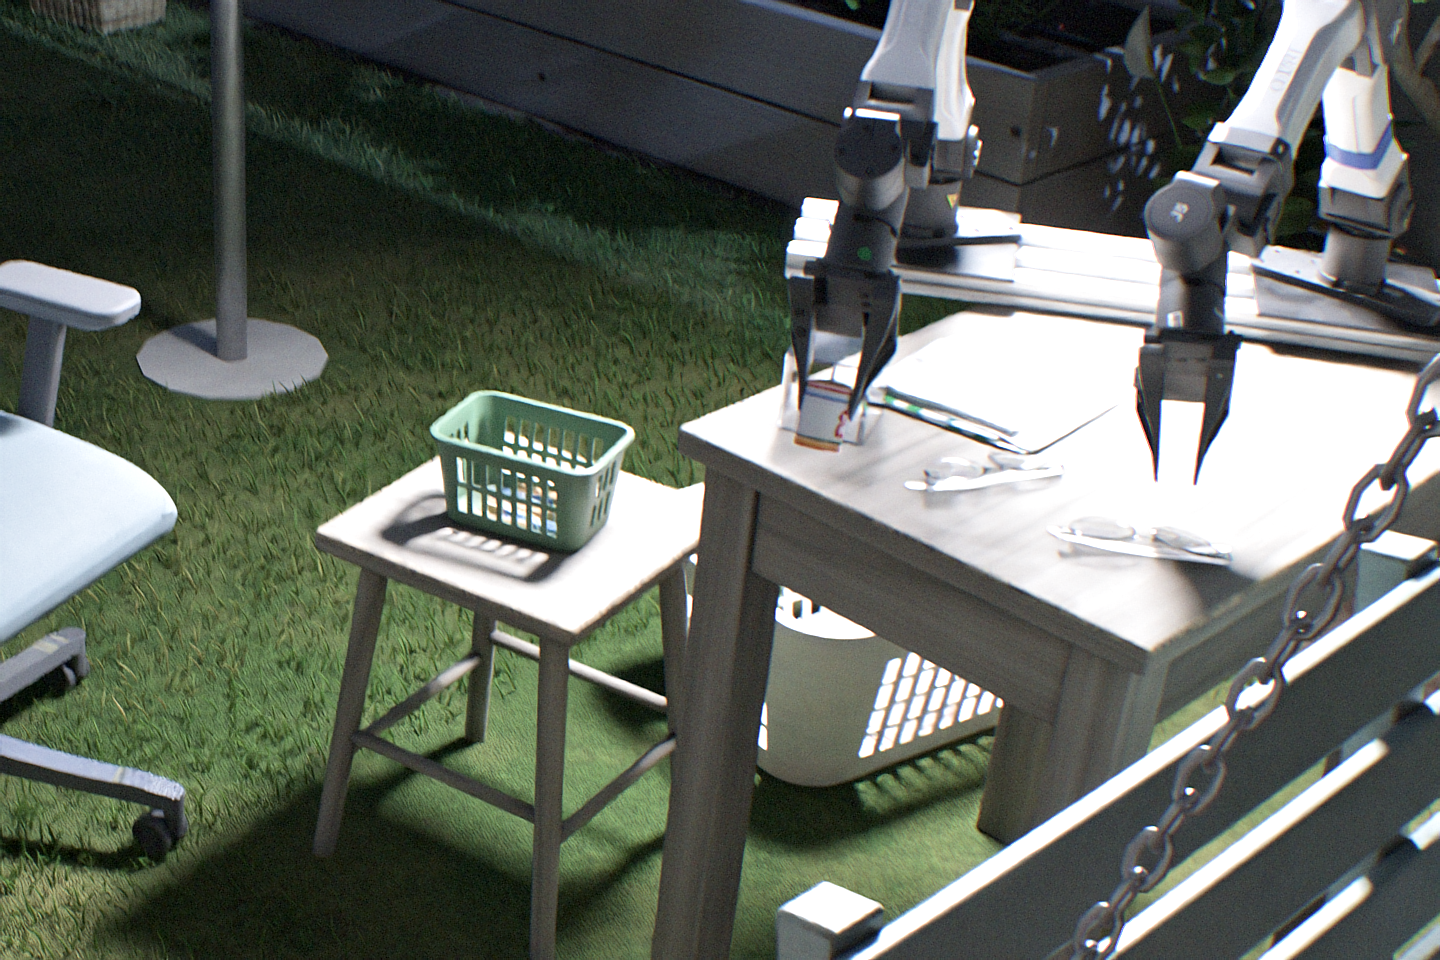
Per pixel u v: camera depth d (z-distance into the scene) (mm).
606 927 2547
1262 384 2069
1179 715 2882
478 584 2347
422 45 5285
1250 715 799
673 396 3722
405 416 3715
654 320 3997
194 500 3476
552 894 2459
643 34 4695
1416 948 1504
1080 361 2121
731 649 2080
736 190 4615
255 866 2667
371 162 4763
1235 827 2665
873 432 1996
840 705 2672
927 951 1079
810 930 1073
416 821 2736
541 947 2484
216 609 3188
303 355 3925
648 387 3792
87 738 2878
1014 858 1119
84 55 5541
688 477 3503
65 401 3798
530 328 4017
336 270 4275
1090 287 2204
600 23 4787
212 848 2700
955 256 2264
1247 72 3683
